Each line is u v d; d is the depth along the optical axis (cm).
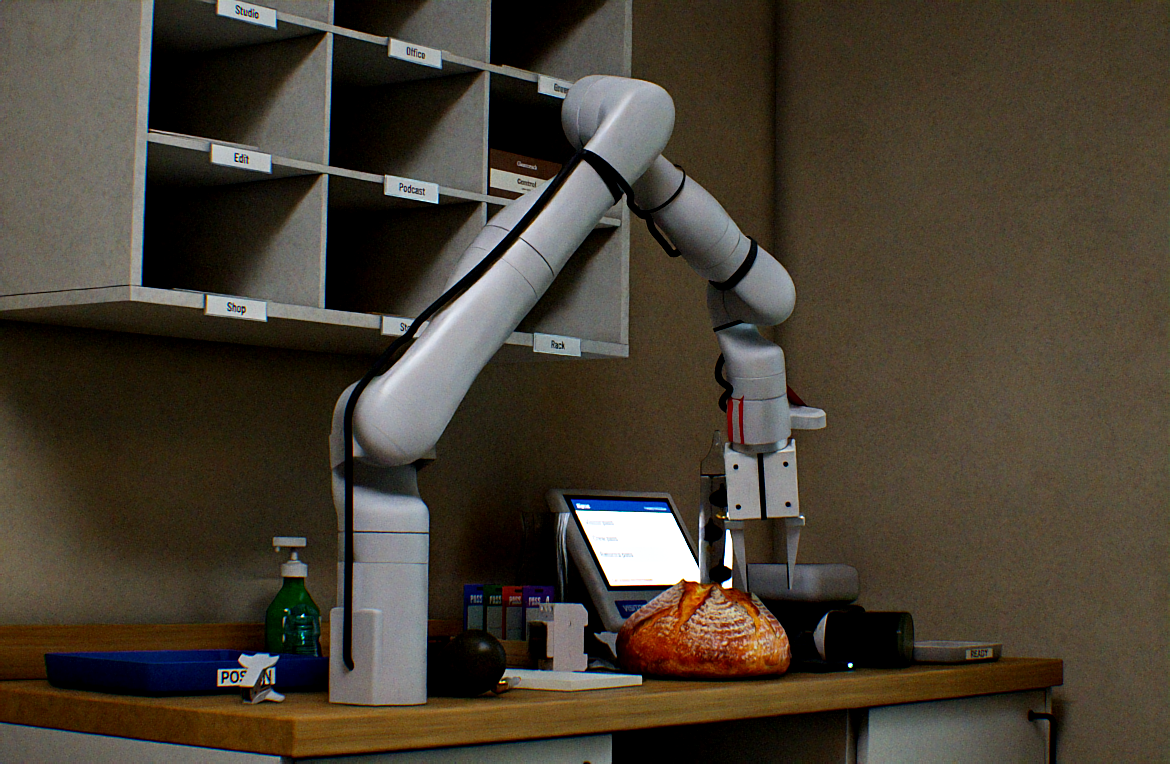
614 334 298.2
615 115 246.3
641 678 268.9
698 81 366.3
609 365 344.0
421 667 232.5
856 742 294.6
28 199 245.8
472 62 278.4
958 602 352.9
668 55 360.4
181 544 276.2
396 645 230.4
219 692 239.6
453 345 235.5
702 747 306.2
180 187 269.1
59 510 261.9
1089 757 336.7
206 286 267.3
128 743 226.2
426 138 285.0
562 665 285.4
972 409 355.0
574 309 302.6
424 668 233.2
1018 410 350.2
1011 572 348.0
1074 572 341.6
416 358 233.9
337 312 257.3
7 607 254.9
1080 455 343.0
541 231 241.3
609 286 299.5
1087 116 348.0
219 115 269.0
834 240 373.4
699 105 366.1
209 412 281.3
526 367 329.0
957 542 354.2
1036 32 354.7
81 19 243.4
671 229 261.1
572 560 334.3
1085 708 338.0
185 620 275.8
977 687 311.9
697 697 261.7
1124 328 340.8
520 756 240.1
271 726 214.1
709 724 305.9
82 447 265.2
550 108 304.9
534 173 294.5
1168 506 333.5
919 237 363.9
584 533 315.1
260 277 261.9
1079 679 339.1
